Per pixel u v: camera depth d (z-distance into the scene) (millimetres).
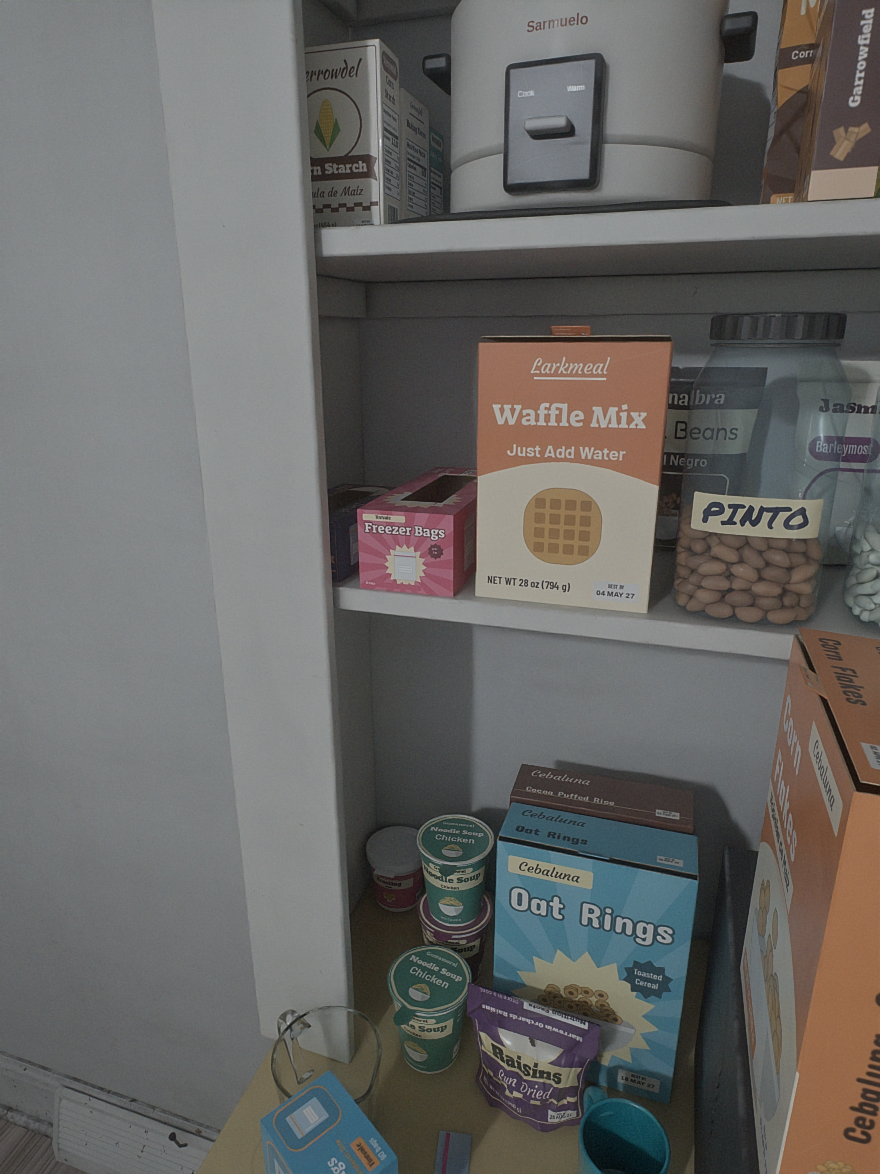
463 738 1062
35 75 958
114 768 1306
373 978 973
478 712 1041
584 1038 753
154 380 1041
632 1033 797
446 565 660
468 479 878
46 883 1467
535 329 861
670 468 777
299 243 581
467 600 659
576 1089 774
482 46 565
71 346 1066
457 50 597
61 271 1034
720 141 750
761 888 551
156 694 1221
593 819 806
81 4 911
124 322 1028
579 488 612
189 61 565
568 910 774
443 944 917
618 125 543
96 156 965
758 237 506
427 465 953
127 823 1340
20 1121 1714
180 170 593
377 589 688
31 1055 1677
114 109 938
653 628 612
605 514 612
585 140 536
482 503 642
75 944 1499
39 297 1058
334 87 633
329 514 715
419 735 1084
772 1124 441
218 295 616
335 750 729
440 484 890
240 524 678
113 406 1075
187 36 560
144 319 1016
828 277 736
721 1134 571
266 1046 1409
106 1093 1615
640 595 623
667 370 564
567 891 767
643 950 760
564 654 974
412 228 575
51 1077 1659
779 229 500
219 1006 1417
